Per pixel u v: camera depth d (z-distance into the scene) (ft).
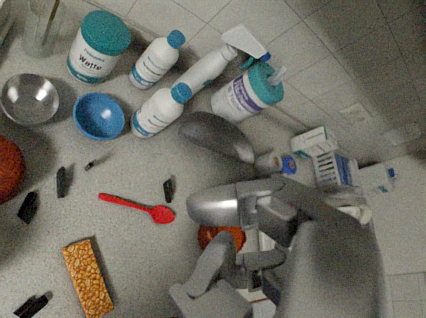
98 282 1.151
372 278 0.238
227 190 0.471
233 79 2.101
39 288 1.000
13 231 1.003
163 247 1.506
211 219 0.470
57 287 1.055
